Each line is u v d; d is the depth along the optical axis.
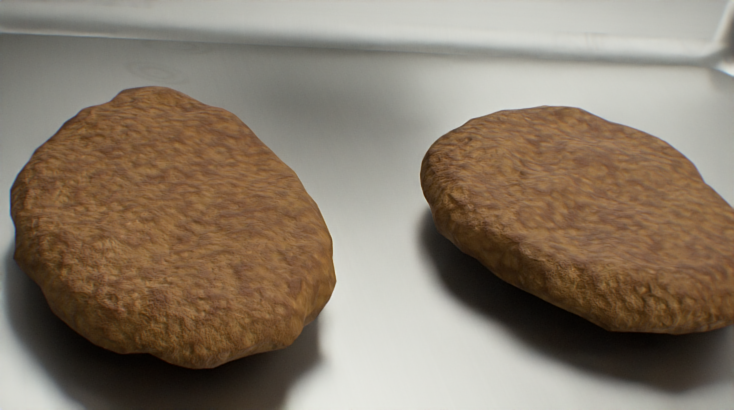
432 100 0.445
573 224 0.358
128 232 0.320
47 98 0.409
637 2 0.500
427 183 0.371
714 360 0.346
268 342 0.307
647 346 0.347
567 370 0.333
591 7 0.495
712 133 0.456
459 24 0.484
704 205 0.372
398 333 0.336
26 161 0.377
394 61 0.466
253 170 0.356
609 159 0.385
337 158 0.404
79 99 0.411
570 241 0.349
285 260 0.320
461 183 0.362
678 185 0.381
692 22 0.506
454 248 0.372
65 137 0.356
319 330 0.332
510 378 0.327
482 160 0.375
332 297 0.344
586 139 0.397
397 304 0.346
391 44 0.474
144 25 0.455
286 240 0.327
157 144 0.354
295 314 0.310
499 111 0.403
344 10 0.473
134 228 0.322
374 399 0.313
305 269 0.319
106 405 0.298
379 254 0.364
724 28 0.509
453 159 0.375
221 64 0.445
